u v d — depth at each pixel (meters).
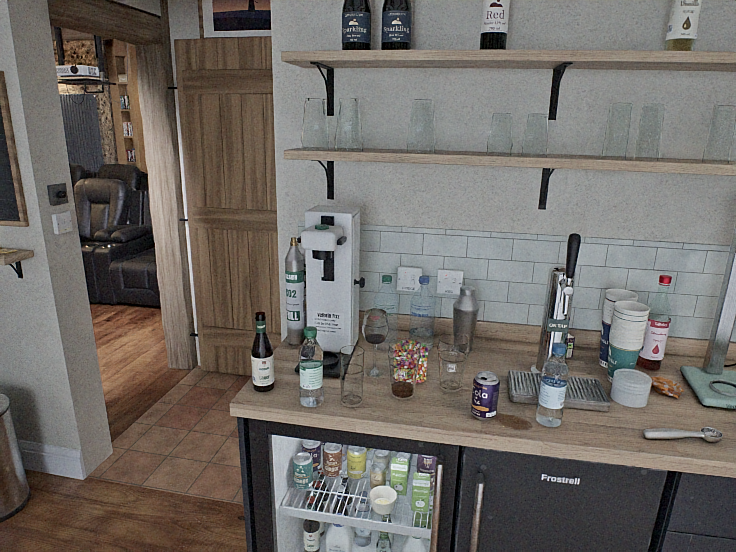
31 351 2.268
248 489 1.507
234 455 2.617
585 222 1.654
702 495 1.210
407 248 1.786
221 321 3.321
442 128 1.657
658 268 1.642
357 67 1.631
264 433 1.430
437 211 1.737
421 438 1.291
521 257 1.719
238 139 2.945
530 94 1.577
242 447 1.460
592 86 1.536
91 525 2.138
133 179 6.610
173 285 3.327
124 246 4.667
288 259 1.648
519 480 1.317
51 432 2.389
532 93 1.575
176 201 3.163
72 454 2.380
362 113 1.692
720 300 1.462
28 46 1.928
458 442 1.274
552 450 1.230
